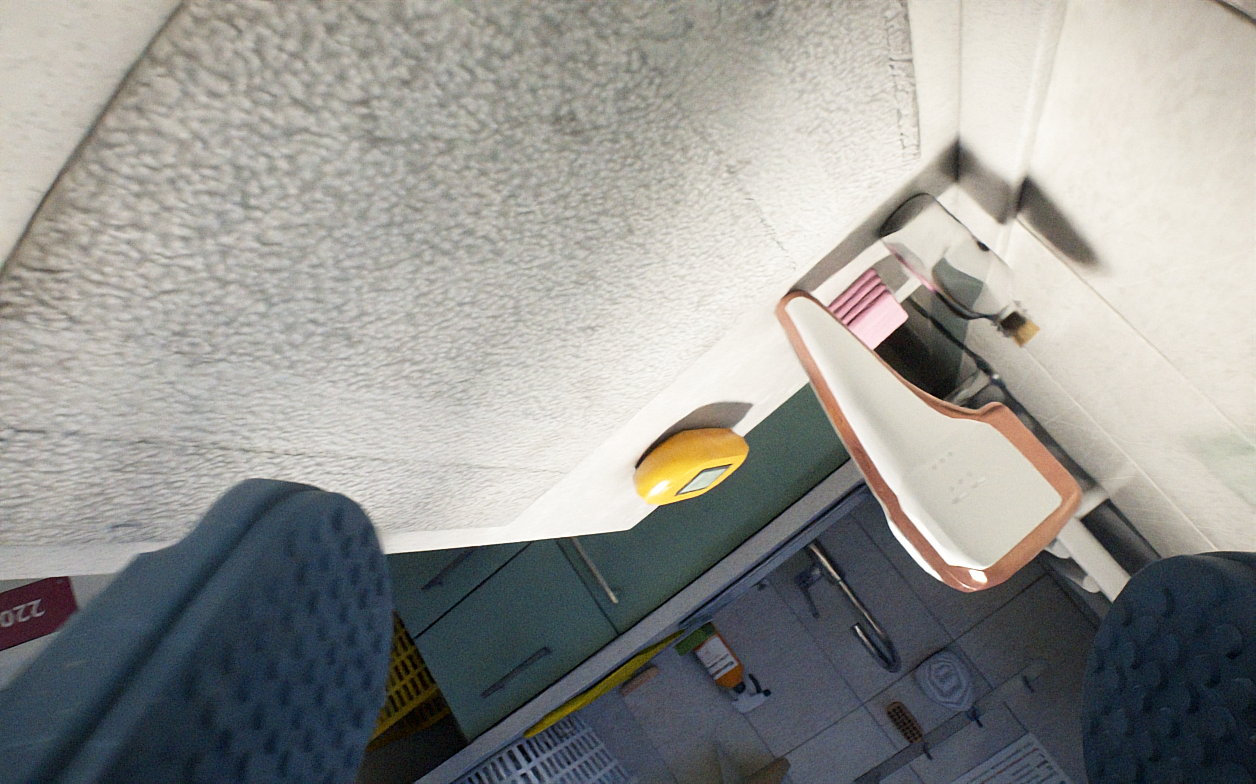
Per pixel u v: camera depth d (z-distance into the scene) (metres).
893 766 1.472
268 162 0.139
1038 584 1.415
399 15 0.130
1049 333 0.510
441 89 0.151
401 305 0.201
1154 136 0.228
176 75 0.114
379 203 0.166
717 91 0.206
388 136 0.152
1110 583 0.708
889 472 0.337
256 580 0.060
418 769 1.749
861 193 0.328
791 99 0.232
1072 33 0.224
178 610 0.054
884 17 0.223
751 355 0.438
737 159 0.243
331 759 0.072
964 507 0.319
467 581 1.359
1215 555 0.062
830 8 0.203
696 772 1.665
